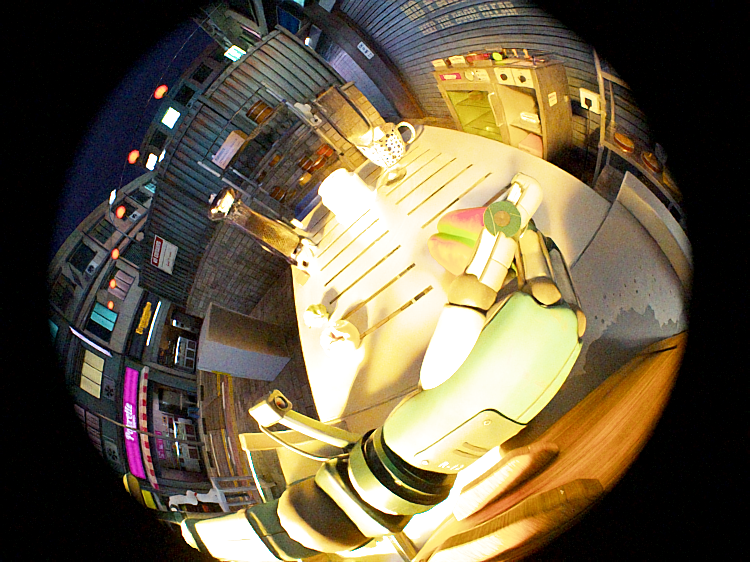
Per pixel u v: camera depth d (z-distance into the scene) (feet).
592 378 0.211
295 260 1.208
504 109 1.881
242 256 6.544
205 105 2.342
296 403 4.456
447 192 0.820
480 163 0.758
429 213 0.837
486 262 0.207
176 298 6.463
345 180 1.019
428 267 0.733
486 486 0.173
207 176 4.134
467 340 0.192
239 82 2.384
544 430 0.246
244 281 7.415
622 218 0.217
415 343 0.639
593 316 0.280
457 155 0.876
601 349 0.223
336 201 1.063
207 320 3.781
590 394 0.188
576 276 0.359
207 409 10.413
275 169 4.849
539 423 0.270
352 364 0.755
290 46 2.008
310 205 5.096
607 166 1.062
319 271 1.175
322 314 0.888
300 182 4.641
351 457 0.215
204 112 2.525
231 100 2.738
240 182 4.864
